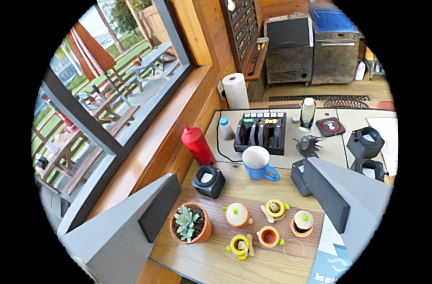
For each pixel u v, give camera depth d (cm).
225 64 107.7
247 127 71.2
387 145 49.3
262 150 54.8
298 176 46.1
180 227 44.1
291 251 41.3
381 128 54.4
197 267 45.6
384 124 54.9
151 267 53.9
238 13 121.2
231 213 45.6
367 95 195.1
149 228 5.2
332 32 173.8
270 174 58.8
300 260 39.2
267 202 51.4
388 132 52.1
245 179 60.5
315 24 201.0
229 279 41.3
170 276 64.0
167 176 7.6
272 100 248.2
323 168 5.5
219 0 92.6
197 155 61.4
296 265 38.7
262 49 171.9
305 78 233.3
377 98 187.2
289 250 41.7
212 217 54.8
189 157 74.1
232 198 57.2
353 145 51.4
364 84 211.3
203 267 45.2
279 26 206.8
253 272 40.8
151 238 5.2
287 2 213.0
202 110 82.8
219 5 94.1
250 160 60.0
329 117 65.2
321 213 45.1
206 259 46.5
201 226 44.7
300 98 232.7
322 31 179.3
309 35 195.4
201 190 57.2
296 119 69.3
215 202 58.1
